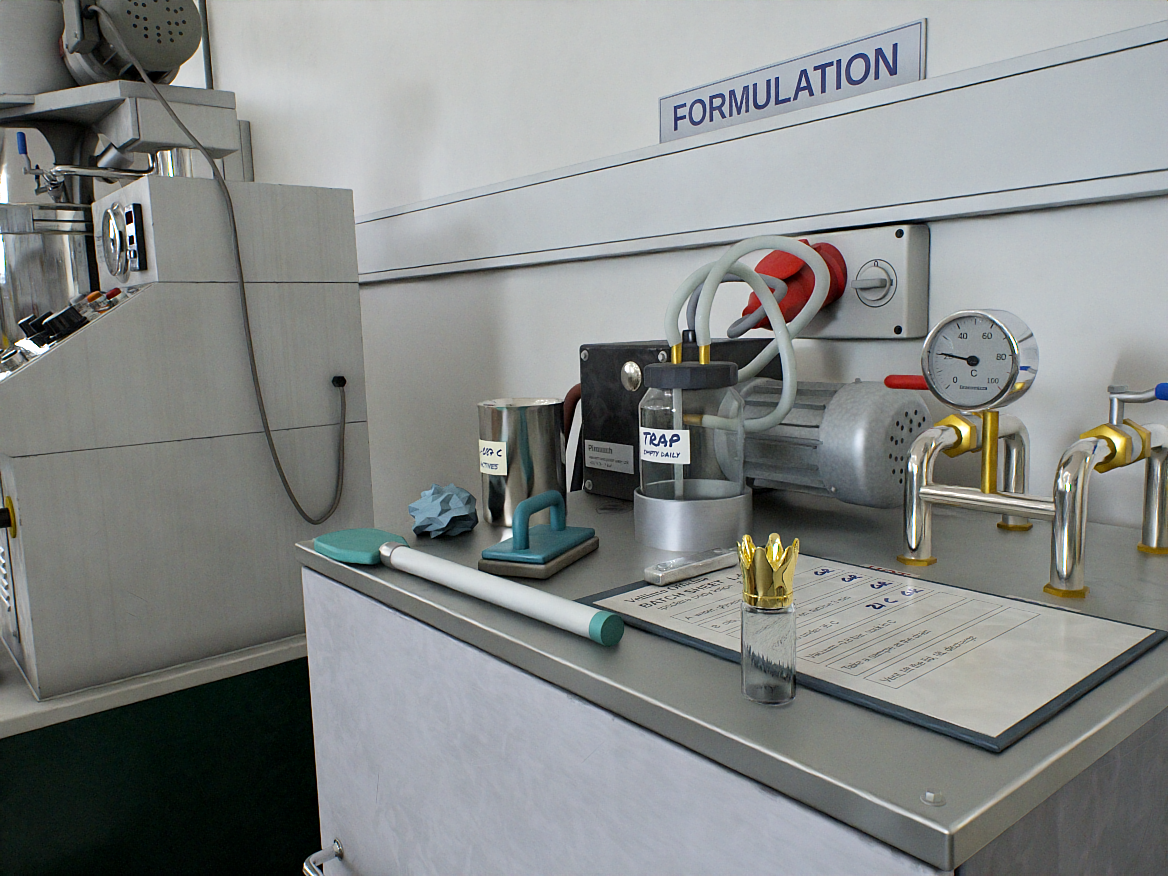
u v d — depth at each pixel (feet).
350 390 4.956
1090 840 1.564
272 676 4.701
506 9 5.442
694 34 4.332
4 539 4.415
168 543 4.427
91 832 4.219
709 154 4.146
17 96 5.149
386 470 7.329
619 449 3.402
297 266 4.716
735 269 2.790
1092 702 1.592
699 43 4.314
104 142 10.482
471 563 2.625
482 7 5.627
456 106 5.970
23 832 4.044
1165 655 1.793
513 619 2.122
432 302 6.483
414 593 2.354
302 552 2.905
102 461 4.214
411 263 6.356
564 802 1.926
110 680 4.315
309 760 4.869
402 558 2.522
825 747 1.455
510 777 2.084
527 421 3.002
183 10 4.775
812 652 1.820
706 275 2.771
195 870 4.536
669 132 4.498
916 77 3.477
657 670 1.791
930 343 2.275
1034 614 2.004
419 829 2.479
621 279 4.915
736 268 2.790
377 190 6.932
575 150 5.093
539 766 1.985
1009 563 2.457
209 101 5.153
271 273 4.634
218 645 4.620
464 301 6.155
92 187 5.399
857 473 2.853
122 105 4.998
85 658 4.239
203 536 4.528
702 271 2.769
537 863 2.034
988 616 2.000
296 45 7.756
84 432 4.158
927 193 3.356
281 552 4.787
